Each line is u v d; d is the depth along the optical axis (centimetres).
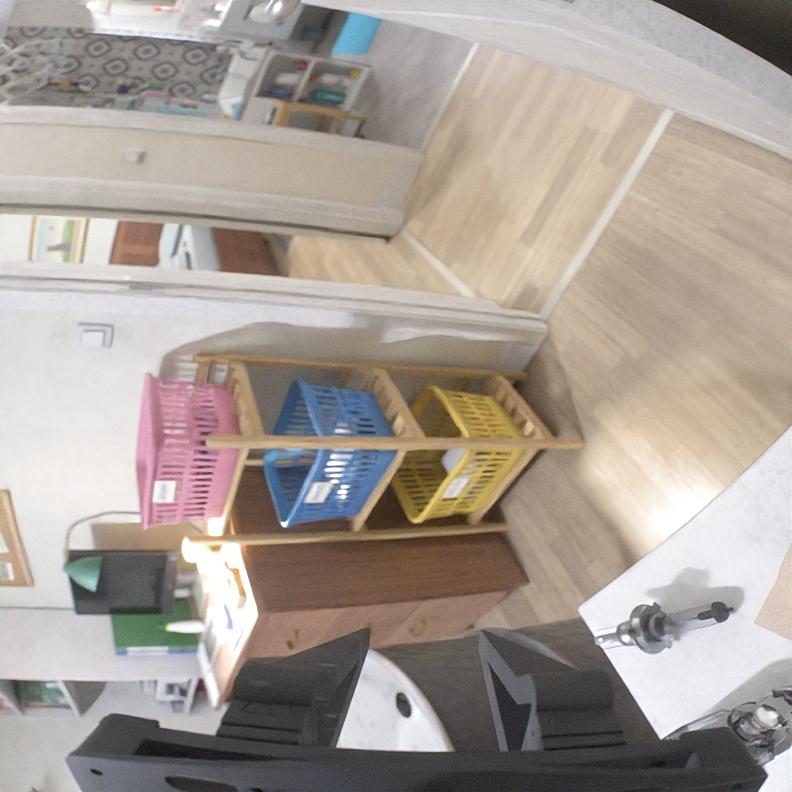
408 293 183.0
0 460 154.5
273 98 317.1
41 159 195.7
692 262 129.1
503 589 168.1
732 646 31.7
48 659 200.4
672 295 134.6
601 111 151.9
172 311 134.8
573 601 155.9
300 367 155.4
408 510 175.9
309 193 245.6
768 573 30.7
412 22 83.8
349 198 252.7
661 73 47.9
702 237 126.1
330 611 147.9
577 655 85.6
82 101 365.0
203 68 423.4
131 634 212.8
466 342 169.7
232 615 159.4
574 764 11.2
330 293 151.3
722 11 51.2
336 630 159.9
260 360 150.1
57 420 150.2
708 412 125.1
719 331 123.0
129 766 10.0
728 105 52.8
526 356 178.9
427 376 176.0
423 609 162.6
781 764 25.5
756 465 32.6
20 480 162.8
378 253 278.4
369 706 88.1
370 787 9.8
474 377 175.8
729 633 32.2
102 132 196.0
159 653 217.5
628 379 146.6
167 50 399.0
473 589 165.0
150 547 205.8
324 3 75.8
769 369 111.7
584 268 161.1
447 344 168.3
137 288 131.7
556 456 168.2
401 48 274.1
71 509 178.9
